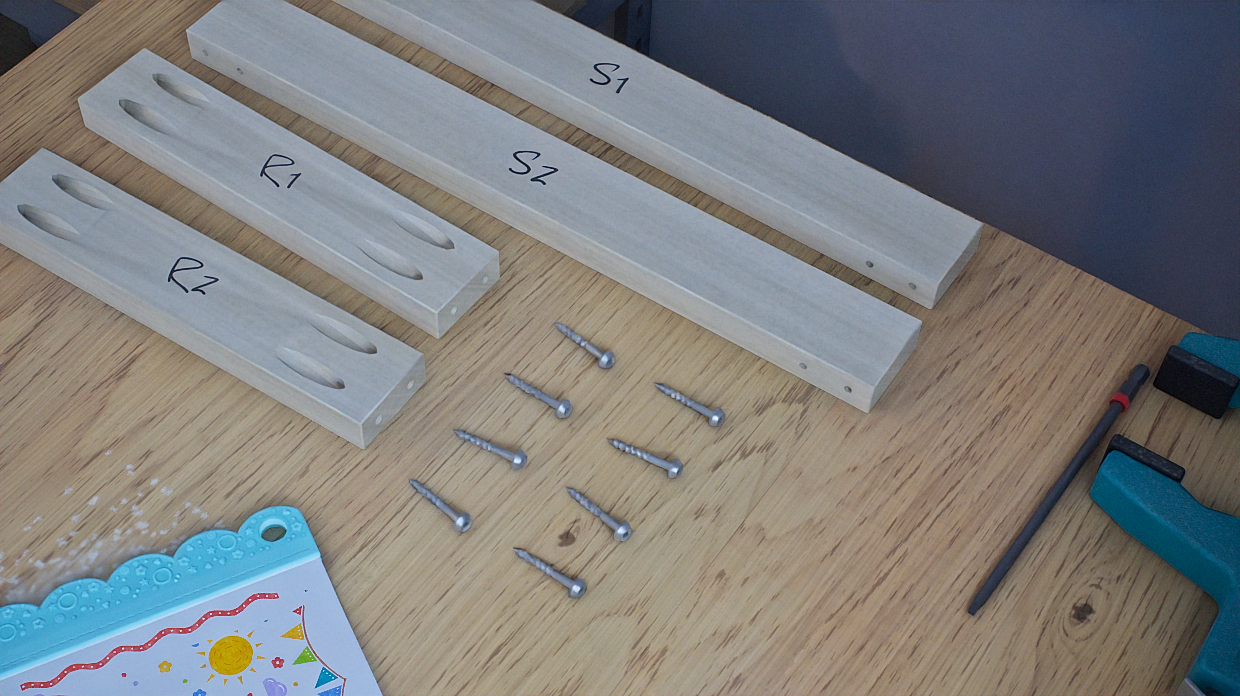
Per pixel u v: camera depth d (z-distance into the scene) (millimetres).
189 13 917
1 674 681
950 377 791
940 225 820
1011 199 1467
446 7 898
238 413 767
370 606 712
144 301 778
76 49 899
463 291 791
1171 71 1291
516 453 749
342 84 863
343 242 802
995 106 1411
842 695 695
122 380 775
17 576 715
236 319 774
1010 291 823
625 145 864
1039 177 1433
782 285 795
